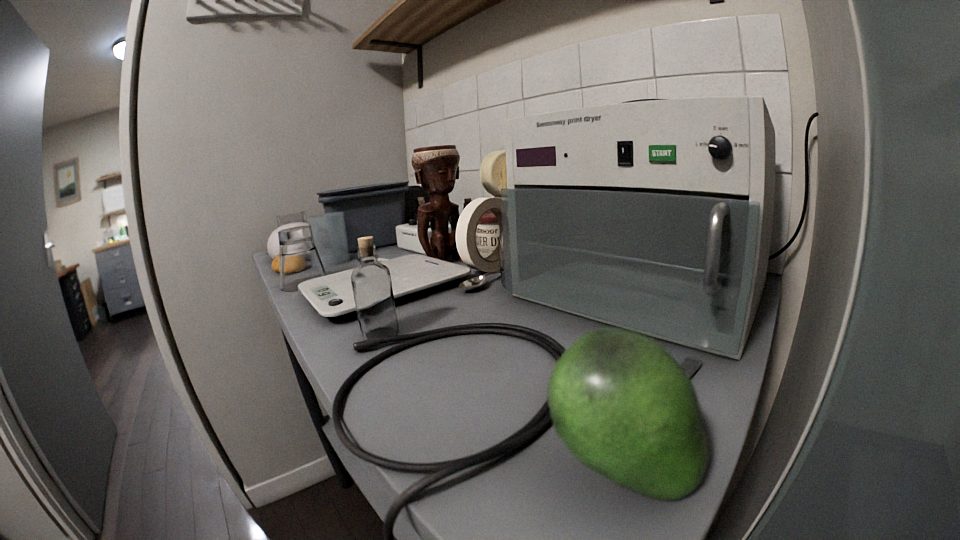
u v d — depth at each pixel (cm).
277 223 85.2
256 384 84.0
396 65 102.3
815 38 24.1
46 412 36.4
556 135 33.1
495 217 57.3
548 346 29.2
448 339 32.4
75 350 71.6
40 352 43.0
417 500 14.7
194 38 55.4
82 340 164.0
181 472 83.8
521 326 33.2
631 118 27.1
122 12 86.6
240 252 78.2
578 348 14.4
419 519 13.7
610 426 12.1
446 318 37.2
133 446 84.9
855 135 12.9
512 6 67.0
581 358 13.8
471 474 16.6
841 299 14.9
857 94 11.4
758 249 21.9
